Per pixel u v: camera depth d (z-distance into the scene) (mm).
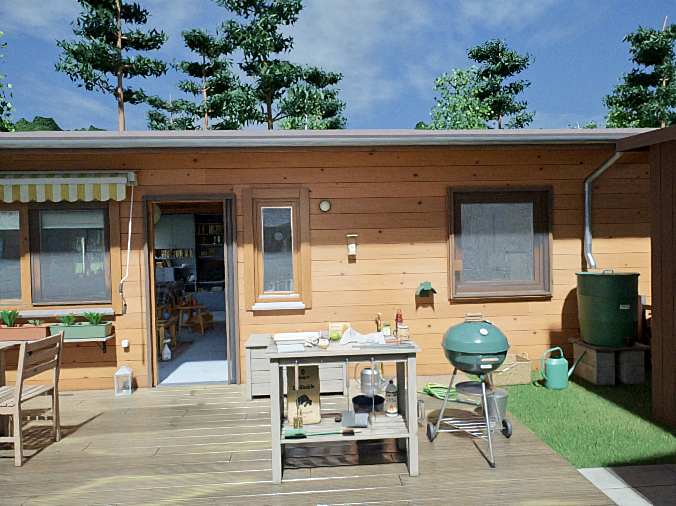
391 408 3153
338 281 4980
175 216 10476
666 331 3593
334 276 4977
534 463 3014
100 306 4841
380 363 4997
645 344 5101
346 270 4984
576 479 2802
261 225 4956
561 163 5124
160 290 7862
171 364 5810
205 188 4868
